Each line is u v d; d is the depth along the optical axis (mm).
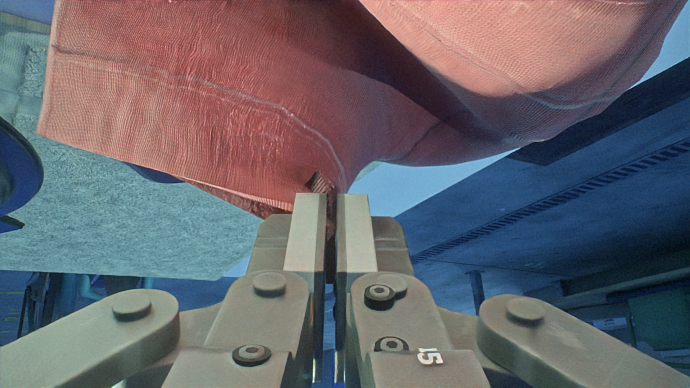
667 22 104
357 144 148
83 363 73
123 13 156
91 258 451
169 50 148
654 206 2210
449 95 174
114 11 157
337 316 99
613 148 1710
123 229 398
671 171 1903
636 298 2465
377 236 117
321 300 98
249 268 104
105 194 342
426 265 2807
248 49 148
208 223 399
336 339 101
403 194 386
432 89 177
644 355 77
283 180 130
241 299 86
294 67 147
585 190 2001
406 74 176
